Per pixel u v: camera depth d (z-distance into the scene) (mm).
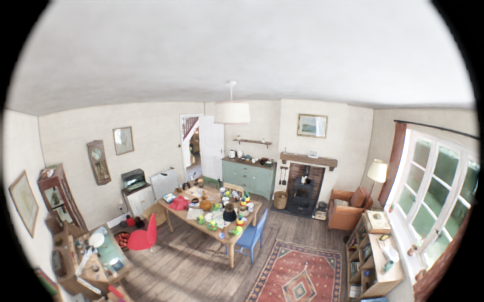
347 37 317
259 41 491
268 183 3307
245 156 3729
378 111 1964
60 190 760
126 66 568
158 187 2988
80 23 114
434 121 491
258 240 2190
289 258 1747
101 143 1720
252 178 3486
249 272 1564
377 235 1044
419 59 175
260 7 268
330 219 2145
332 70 712
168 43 448
